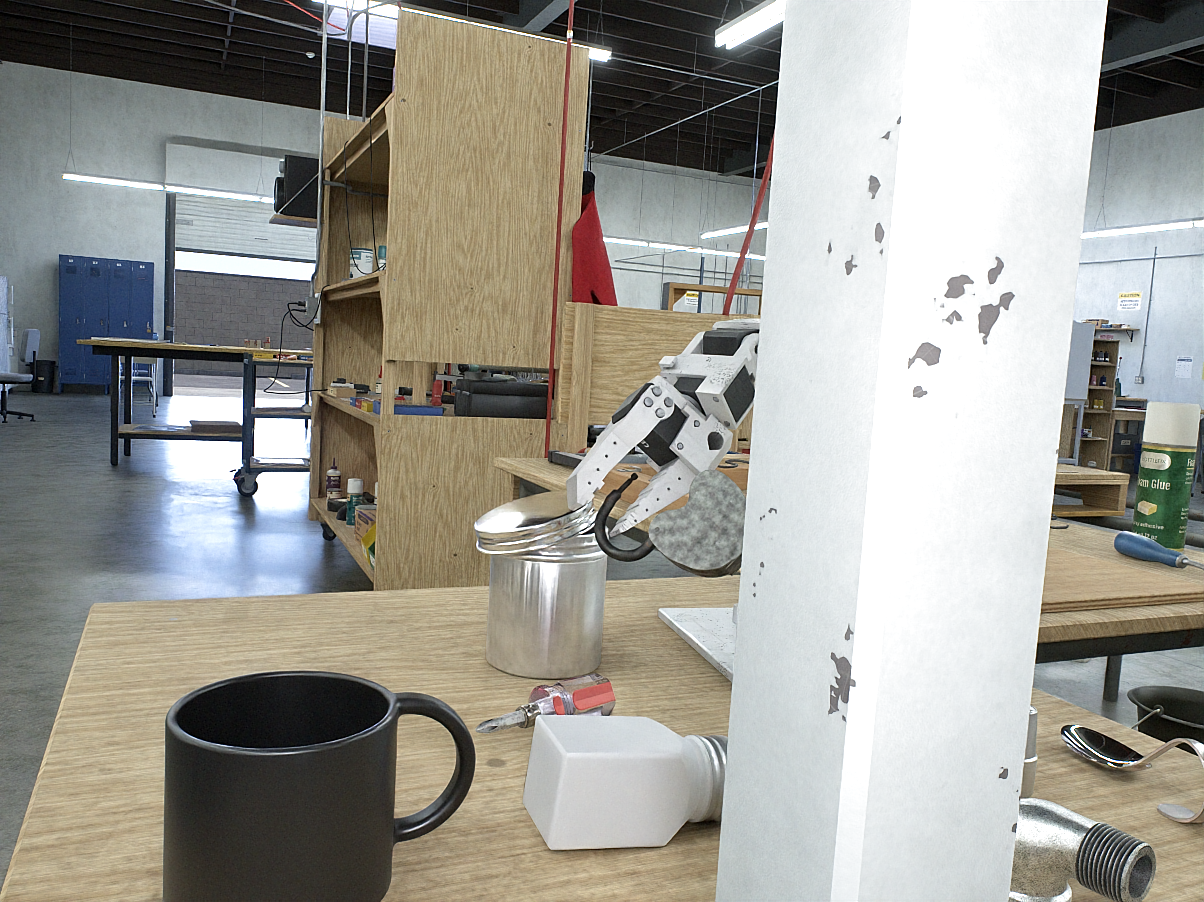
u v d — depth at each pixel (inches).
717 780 17.46
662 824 16.98
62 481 242.23
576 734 17.02
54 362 540.80
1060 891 15.68
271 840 13.43
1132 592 38.81
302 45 504.31
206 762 13.38
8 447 300.18
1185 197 480.72
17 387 543.27
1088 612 36.91
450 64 121.48
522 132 126.30
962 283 5.82
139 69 547.61
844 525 6.05
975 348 5.92
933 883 6.32
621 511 55.04
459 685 24.72
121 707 21.94
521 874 15.98
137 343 264.15
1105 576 41.74
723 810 7.33
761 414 6.93
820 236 6.32
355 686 16.39
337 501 175.30
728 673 26.33
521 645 25.47
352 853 14.13
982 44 5.66
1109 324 510.66
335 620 29.76
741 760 7.11
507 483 131.22
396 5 279.39
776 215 6.80
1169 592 39.25
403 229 121.51
